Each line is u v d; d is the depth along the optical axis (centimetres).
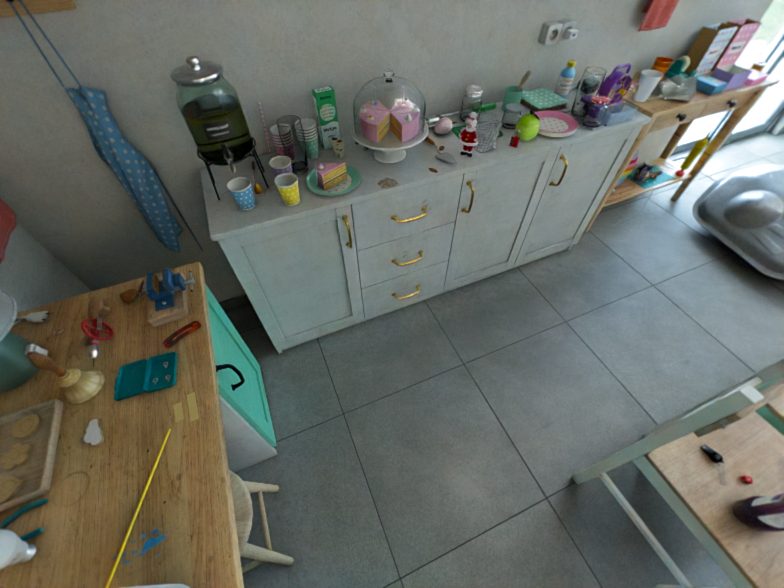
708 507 90.2
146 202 120.9
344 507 130.6
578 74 167.2
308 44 115.6
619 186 217.3
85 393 79.4
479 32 134.6
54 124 105.1
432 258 160.3
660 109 160.7
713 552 88.8
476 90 139.3
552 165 146.1
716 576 116.6
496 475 136.4
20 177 111.2
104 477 69.9
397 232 138.8
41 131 105.1
